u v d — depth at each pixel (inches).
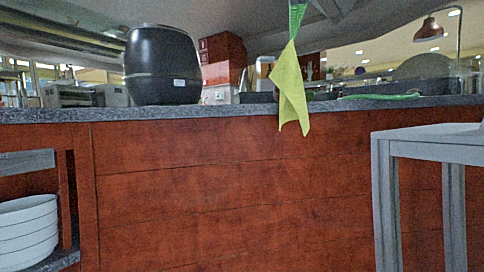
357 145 34.37
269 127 31.47
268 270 32.75
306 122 26.94
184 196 29.75
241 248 31.76
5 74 91.65
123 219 28.49
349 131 33.97
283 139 32.00
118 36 160.10
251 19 137.75
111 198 28.07
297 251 33.48
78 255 26.80
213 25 144.07
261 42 162.77
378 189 22.14
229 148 30.52
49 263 25.00
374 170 22.24
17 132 23.45
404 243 36.91
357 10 126.87
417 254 37.46
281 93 27.11
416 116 35.96
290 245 33.21
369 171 35.03
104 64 182.59
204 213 30.42
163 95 37.44
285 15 135.10
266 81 65.78
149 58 36.25
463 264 30.33
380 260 22.74
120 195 28.24
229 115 29.08
